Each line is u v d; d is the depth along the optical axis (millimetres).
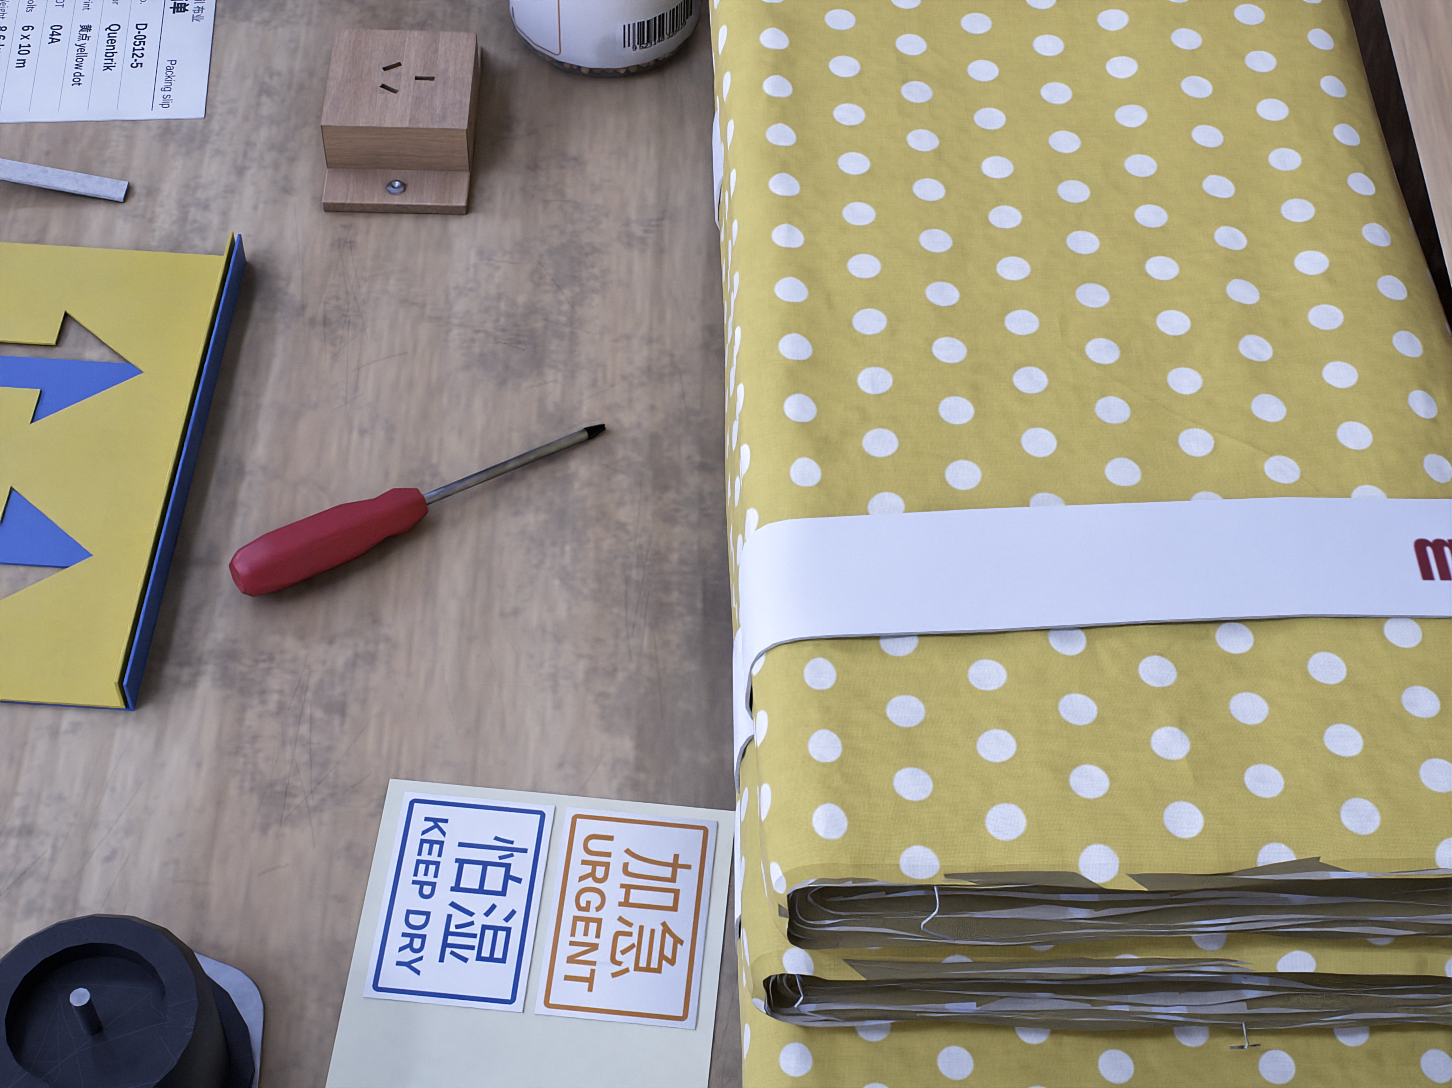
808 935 615
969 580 641
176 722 835
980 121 757
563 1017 770
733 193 741
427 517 894
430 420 923
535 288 967
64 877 797
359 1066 757
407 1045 762
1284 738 616
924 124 753
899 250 717
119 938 729
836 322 698
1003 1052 665
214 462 907
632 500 902
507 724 839
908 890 617
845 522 652
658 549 888
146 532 883
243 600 868
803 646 629
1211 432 678
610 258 979
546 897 796
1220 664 631
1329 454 673
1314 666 629
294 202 993
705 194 1003
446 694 846
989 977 634
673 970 780
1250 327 701
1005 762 608
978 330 698
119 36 1052
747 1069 669
